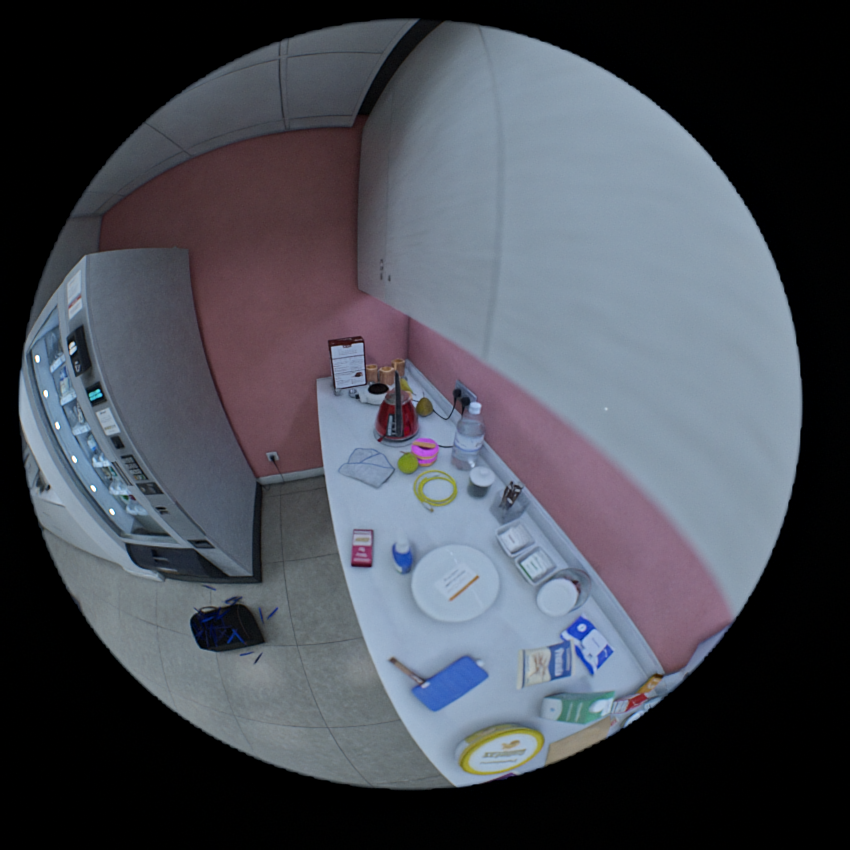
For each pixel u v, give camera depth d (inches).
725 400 2.38
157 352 23.57
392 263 25.29
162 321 24.28
